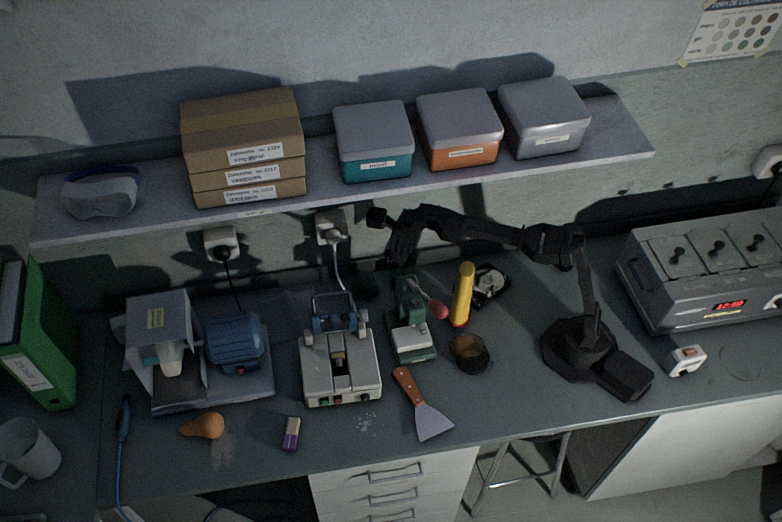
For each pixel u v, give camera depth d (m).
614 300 1.782
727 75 1.499
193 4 1.161
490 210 1.761
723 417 1.763
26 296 1.489
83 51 1.201
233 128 1.237
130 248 1.658
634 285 1.736
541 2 1.268
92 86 1.263
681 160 1.718
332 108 1.398
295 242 1.742
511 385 1.644
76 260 1.663
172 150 1.422
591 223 1.871
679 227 1.699
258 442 1.585
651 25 1.353
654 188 1.796
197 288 1.813
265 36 1.234
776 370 1.632
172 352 1.555
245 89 1.324
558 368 1.655
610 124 1.426
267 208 1.327
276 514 2.387
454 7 1.248
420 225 1.446
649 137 1.627
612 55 1.401
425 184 1.344
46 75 1.229
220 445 1.585
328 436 1.586
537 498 2.375
